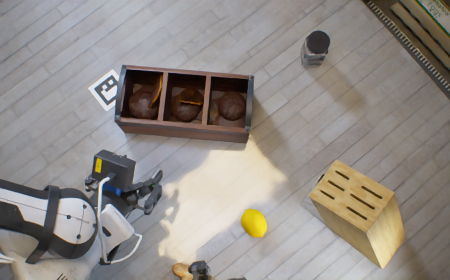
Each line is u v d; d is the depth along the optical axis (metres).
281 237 1.160
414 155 1.200
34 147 1.191
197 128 1.085
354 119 1.215
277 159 1.194
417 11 1.636
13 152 1.188
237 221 1.166
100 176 0.866
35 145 1.192
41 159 1.186
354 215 0.953
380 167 1.194
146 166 1.186
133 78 1.172
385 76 1.236
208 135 1.146
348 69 1.238
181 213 1.167
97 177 0.869
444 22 1.616
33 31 1.246
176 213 1.167
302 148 1.200
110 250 0.839
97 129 1.201
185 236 1.158
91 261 0.807
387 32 1.258
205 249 1.153
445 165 1.197
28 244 0.700
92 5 1.261
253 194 1.178
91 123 1.204
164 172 1.184
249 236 1.160
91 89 1.219
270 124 1.209
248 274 1.144
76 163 1.185
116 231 0.815
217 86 1.178
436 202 1.180
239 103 1.190
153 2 1.264
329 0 1.272
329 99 1.223
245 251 1.153
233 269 1.145
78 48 1.239
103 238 0.826
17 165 1.182
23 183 1.174
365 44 1.251
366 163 1.195
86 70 1.228
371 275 1.146
